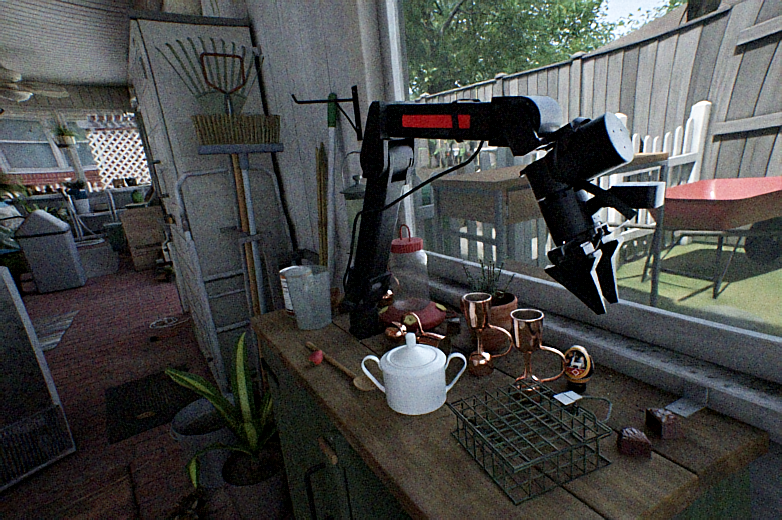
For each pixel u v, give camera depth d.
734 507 0.568
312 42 1.416
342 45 1.255
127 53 2.148
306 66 1.498
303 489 1.043
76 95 8.271
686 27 3.827
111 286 4.799
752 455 0.536
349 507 0.811
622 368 0.681
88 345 3.212
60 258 4.760
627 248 3.674
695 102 3.845
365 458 0.580
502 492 0.479
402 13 1.098
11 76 6.732
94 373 2.750
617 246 0.561
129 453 1.938
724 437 0.535
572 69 4.654
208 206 1.902
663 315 0.667
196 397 2.321
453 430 0.587
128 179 8.607
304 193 1.801
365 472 0.799
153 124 1.941
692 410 0.579
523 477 0.497
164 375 2.592
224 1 2.127
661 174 2.196
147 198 7.468
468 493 0.482
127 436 2.052
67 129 8.225
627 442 0.509
